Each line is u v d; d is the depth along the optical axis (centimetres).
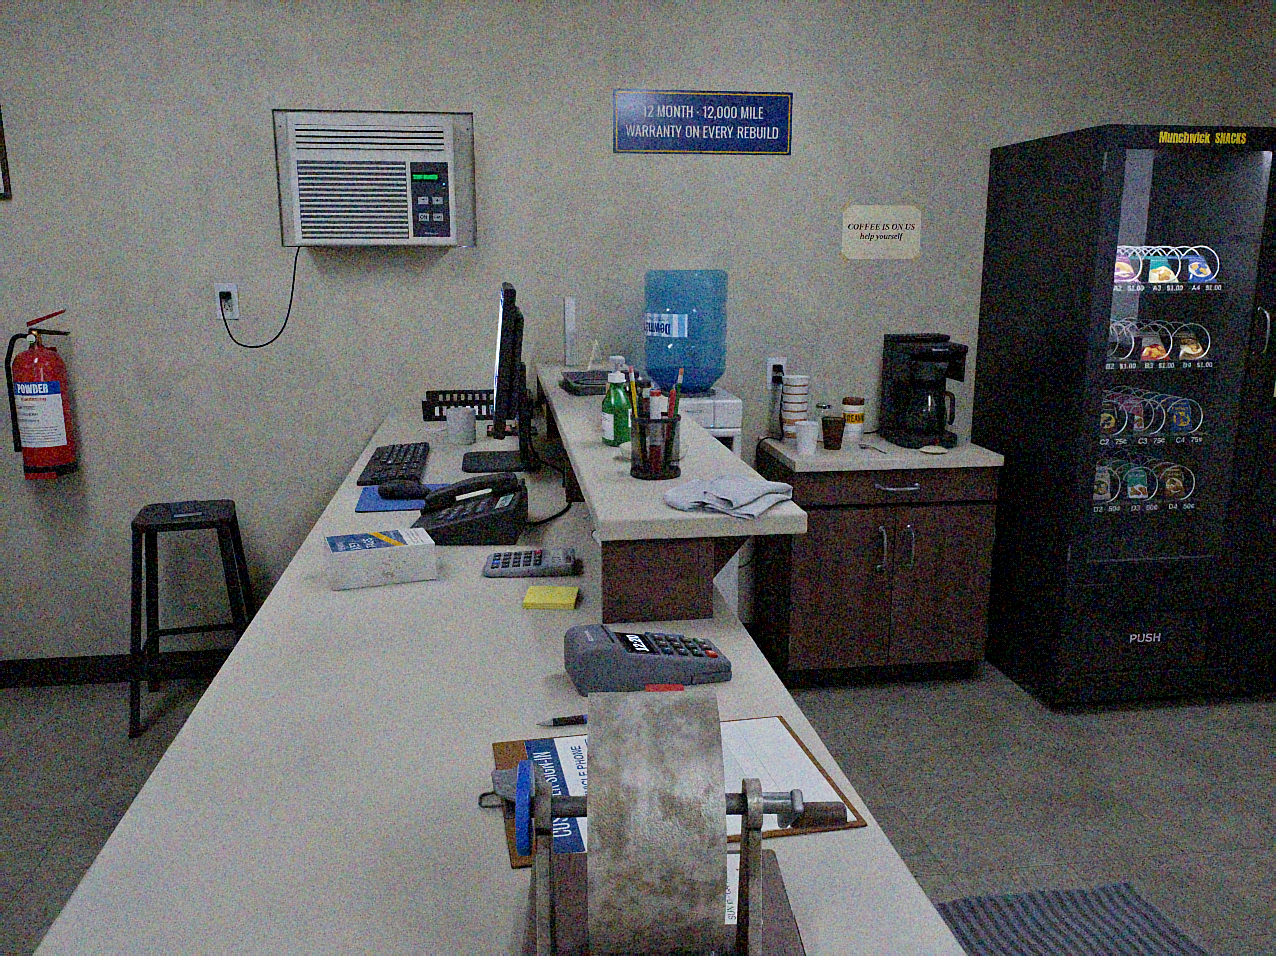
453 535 182.6
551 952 67.2
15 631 344.3
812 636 334.6
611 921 60.1
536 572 165.1
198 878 85.3
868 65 343.6
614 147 337.7
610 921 60.1
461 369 346.3
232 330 333.7
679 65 335.3
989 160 355.9
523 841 64.9
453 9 322.6
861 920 79.9
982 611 341.2
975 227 360.3
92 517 340.0
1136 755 300.5
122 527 342.0
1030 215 328.9
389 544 161.8
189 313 330.8
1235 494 316.1
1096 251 293.6
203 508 323.1
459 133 332.4
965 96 350.2
